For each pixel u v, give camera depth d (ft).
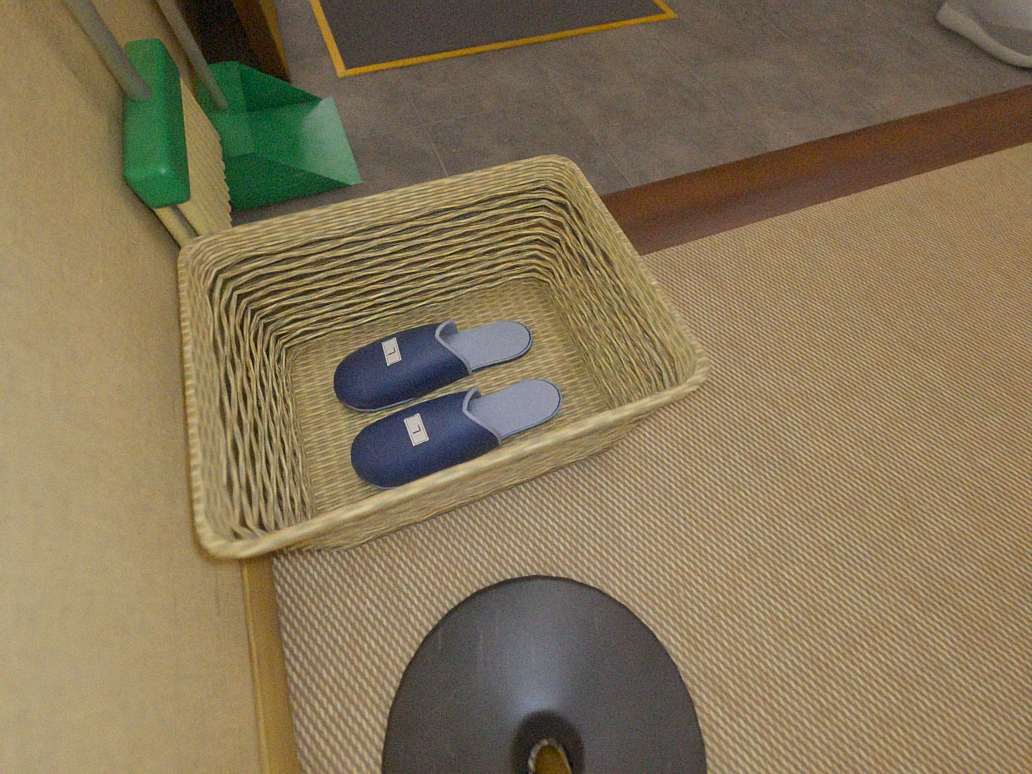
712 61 3.249
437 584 1.580
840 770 1.365
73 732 0.734
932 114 2.981
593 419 1.177
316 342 1.978
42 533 0.796
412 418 1.647
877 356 2.079
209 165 1.878
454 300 2.089
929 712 1.439
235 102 2.385
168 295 1.536
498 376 1.954
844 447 1.862
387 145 2.710
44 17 1.348
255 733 1.210
